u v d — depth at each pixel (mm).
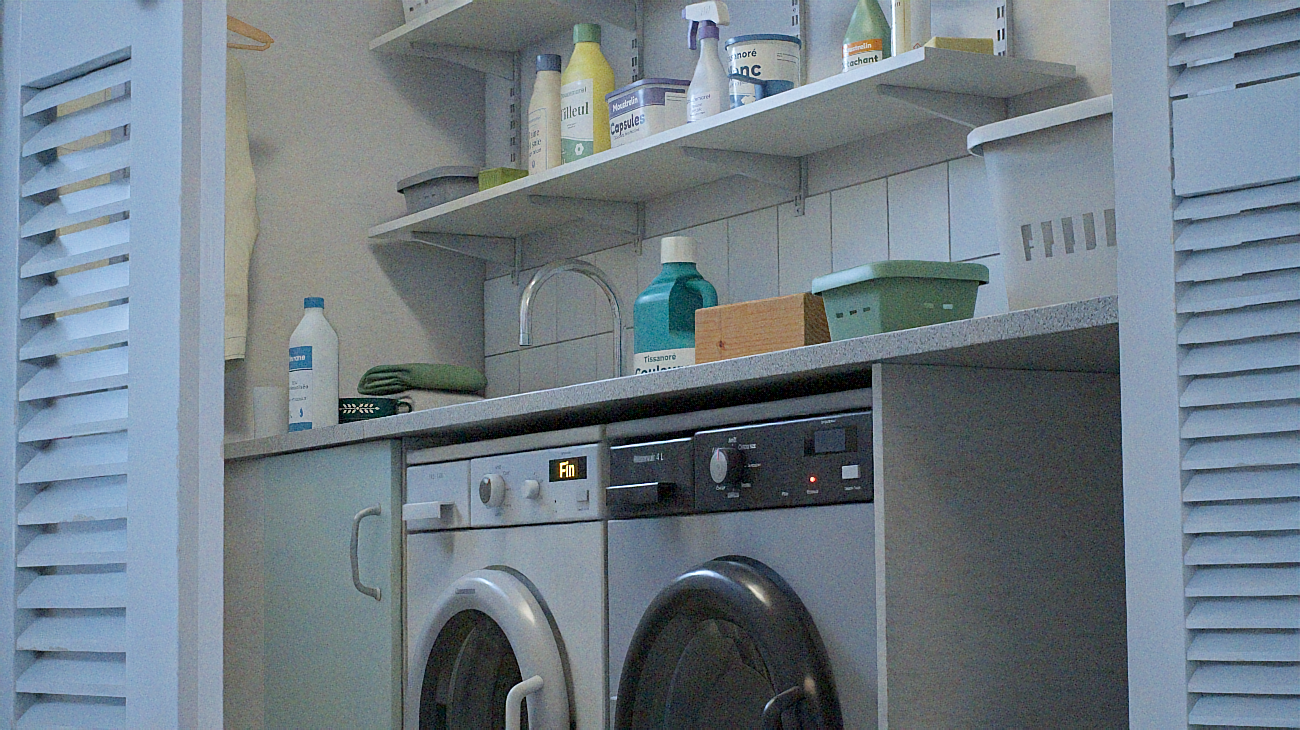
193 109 1448
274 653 4161
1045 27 3460
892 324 2790
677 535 3091
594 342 4524
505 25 4613
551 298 4673
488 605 3424
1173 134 2099
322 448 4069
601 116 4228
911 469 2715
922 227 3677
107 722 1485
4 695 1575
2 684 1578
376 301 4808
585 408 3296
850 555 2769
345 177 4798
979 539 2753
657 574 3129
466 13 4515
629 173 4094
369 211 4817
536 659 3318
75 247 1554
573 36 4288
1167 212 2098
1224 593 2037
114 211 1503
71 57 1553
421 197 4693
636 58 4441
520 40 4737
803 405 2858
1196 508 2081
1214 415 2069
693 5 3959
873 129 3734
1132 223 2126
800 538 2856
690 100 3931
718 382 2955
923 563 2712
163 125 1457
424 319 4856
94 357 1551
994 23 3560
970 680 2730
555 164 4368
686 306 3926
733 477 2956
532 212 4490
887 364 2711
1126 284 2128
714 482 2976
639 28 4424
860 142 3837
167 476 1431
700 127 3734
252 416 4662
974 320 2535
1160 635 2081
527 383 4743
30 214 1602
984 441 2768
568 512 3328
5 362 1598
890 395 2710
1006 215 2683
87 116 1560
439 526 3670
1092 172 2570
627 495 3142
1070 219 2808
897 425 2711
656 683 3074
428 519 3701
